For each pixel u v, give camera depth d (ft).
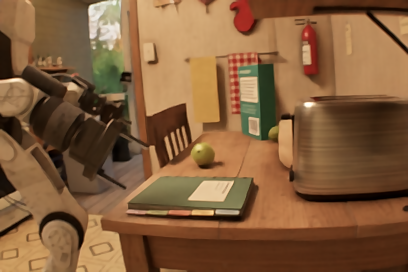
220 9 6.022
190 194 2.009
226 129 6.428
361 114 1.686
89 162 1.731
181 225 1.706
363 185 1.738
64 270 2.652
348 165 1.742
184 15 6.203
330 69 5.752
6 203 6.502
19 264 5.129
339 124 1.723
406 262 1.567
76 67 13.108
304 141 1.826
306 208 1.769
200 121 6.304
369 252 1.616
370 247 1.610
